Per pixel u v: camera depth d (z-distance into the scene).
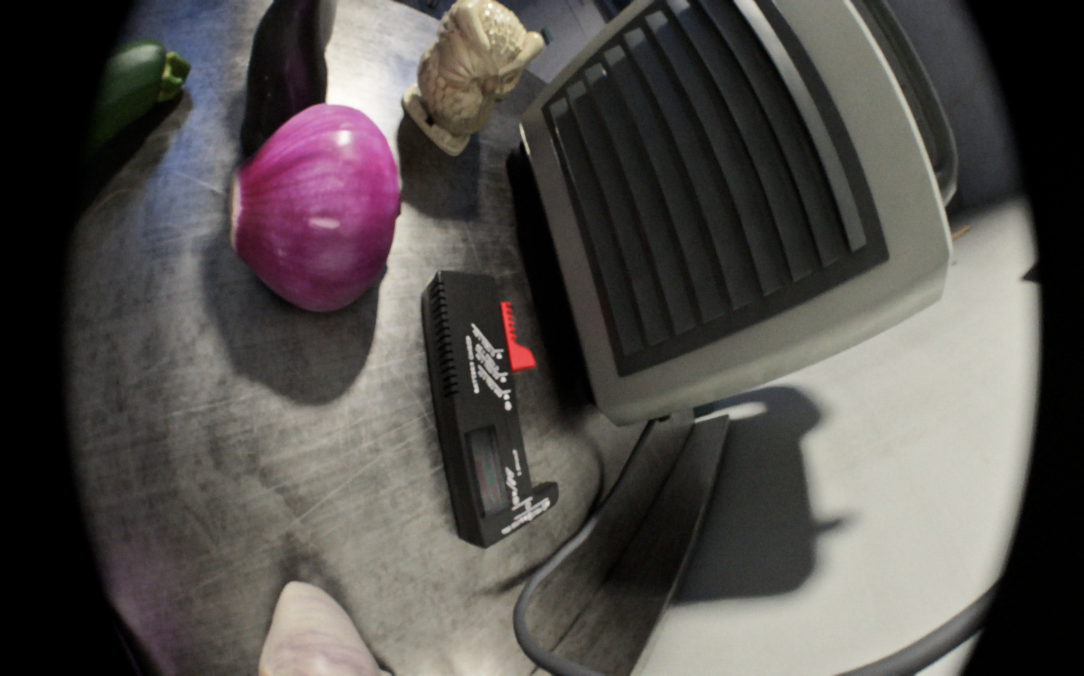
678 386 0.158
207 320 0.063
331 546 0.085
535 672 0.128
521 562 0.150
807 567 0.116
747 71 0.102
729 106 0.112
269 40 0.053
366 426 0.112
